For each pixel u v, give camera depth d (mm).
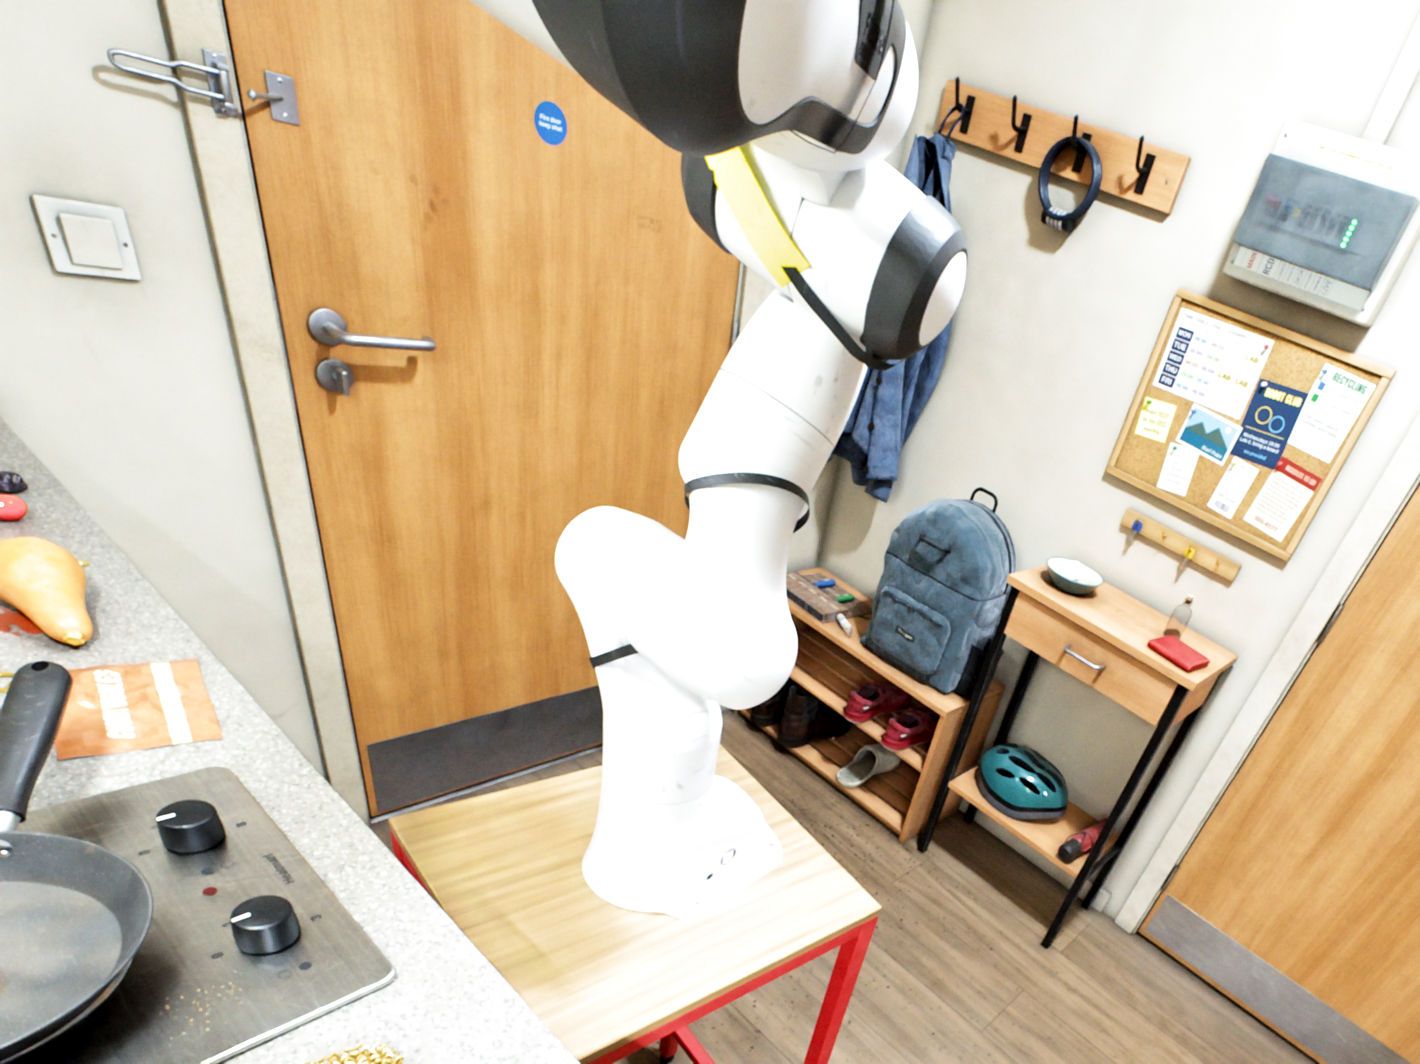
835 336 612
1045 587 1792
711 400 660
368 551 1483
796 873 978
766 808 1054
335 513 1408
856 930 968
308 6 1059
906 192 557
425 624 1643
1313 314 1531
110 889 543
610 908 856
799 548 2392
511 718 1934
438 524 1552
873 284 563
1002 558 1935
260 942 556
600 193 1450
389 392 1369
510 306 1439
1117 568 1933
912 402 2091
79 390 1091
